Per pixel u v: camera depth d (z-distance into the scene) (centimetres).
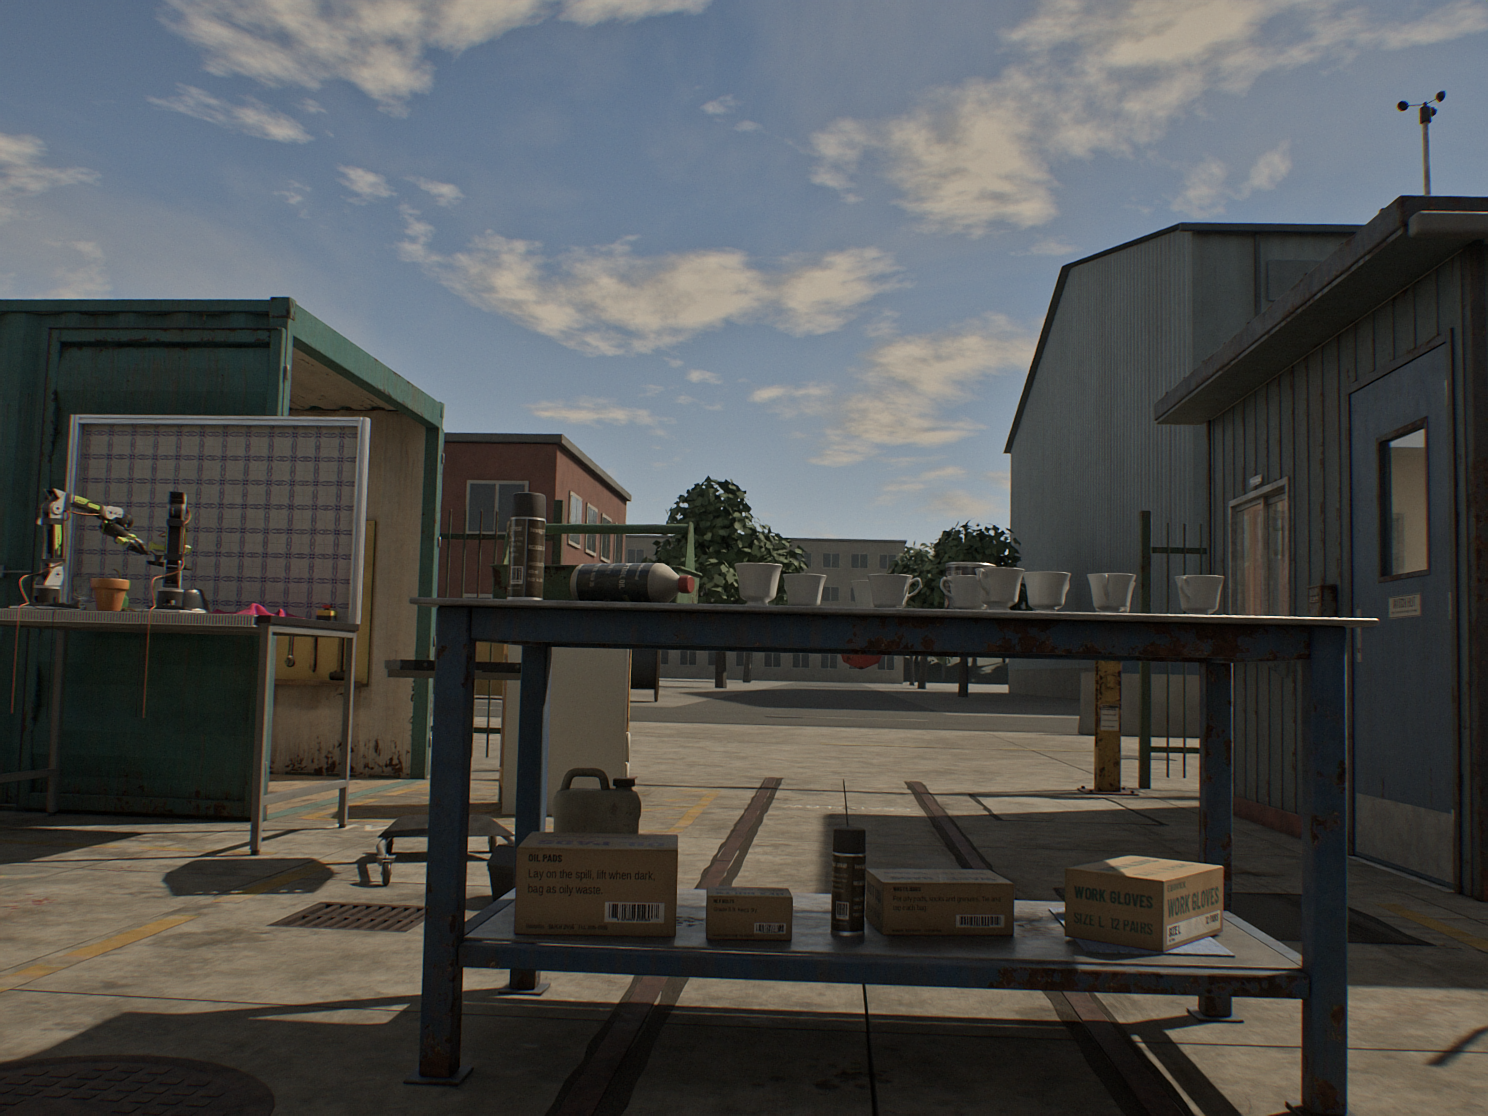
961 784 907.6
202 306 618.7
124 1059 236.1
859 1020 280.4
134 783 599.1
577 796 277.6
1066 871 250.4
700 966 230.7
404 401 782.7
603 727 665.0
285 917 375.1
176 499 523.1
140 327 612.6
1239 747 732.9
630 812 278.1
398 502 855.0
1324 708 226.7
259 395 608.1
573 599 266.2
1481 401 465.2
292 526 595.2
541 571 240.0
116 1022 261.0
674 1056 250.6
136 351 615.4
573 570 266.4
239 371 609.1
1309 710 228.4
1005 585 234.3
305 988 294.0
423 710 839.5
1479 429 464.5
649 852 243.9
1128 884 241.9
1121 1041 267.0
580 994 296.5
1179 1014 291.0
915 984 228.2
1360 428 570.1
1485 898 451.2
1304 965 227.4
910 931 250.1
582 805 277.0
